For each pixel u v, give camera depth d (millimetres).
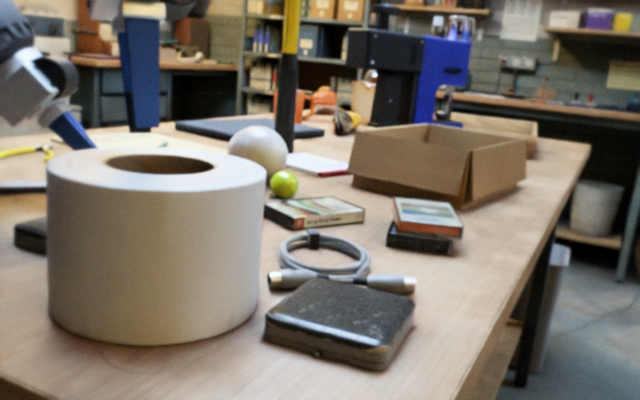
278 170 877
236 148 858
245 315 439
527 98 3491
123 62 469
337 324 406
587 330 2465
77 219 380
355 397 358
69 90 690
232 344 407
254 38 4294
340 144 1359
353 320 414
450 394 371
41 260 521
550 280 1982
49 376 349
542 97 3458
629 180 3520
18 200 692
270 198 811
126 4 433
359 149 910
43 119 683
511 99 3182
